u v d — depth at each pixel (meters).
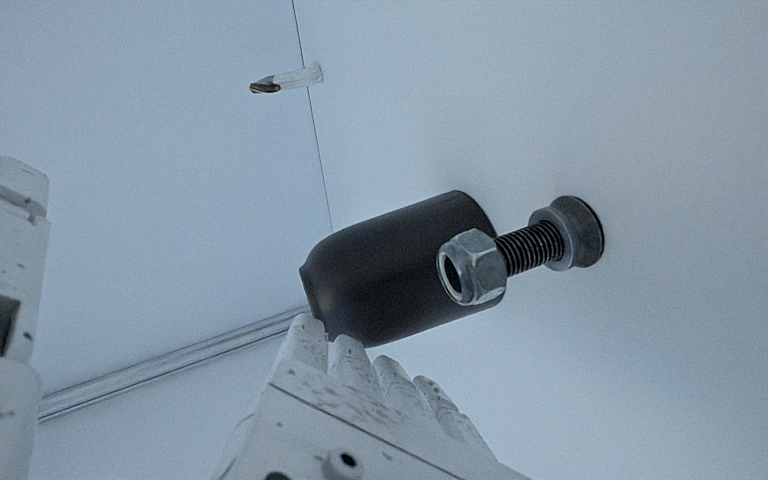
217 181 0.703
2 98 0.503
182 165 0.657
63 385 0.927
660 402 0.149
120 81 0.539
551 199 0.172
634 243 0.138
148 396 0.963
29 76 0.497
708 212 0.112
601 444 0.192
